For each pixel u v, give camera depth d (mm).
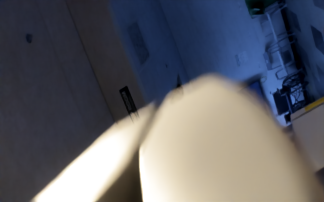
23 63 2160
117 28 3015
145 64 4639
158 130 55
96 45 3070
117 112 3236
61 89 2551
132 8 4834
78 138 2585
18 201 1737
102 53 3080
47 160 2132
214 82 62
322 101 2085
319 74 4207
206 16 6410
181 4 6466
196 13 6445
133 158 53
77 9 3004
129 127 69
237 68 6570
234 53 6491
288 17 5693
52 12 2717
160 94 4873
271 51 6261
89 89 2986
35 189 1921
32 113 2120
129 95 3136
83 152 2593
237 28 6316
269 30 6143
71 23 2997
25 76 2148
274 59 6293
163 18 6461
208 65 6717
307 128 2068
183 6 6469
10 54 2039
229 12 6259
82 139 2637
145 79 4466
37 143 2082
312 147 1987
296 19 4829
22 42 2205
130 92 3130
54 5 2779
